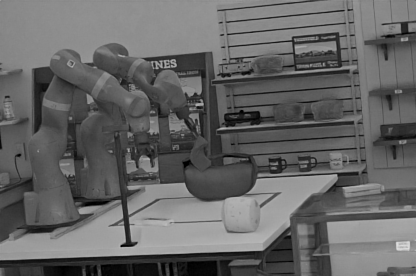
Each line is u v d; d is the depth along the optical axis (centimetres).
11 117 752.2
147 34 734.0
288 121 691.4
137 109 540.4
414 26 675.3
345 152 707.8
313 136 711.9
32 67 758.6
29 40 756.6
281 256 727.6
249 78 687.3
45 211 553.4
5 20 759.4
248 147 724.1
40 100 752.1
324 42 688.6
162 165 716.8
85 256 503.7
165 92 581.6
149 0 730.7
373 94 682.6
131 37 737.2
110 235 529.8
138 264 755.1
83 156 738.9
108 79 545.7
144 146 547.4
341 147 708.0
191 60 717.7
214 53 723.6
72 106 746.2
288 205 560.4
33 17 753.7
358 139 703.3
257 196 595.9
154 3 730.0
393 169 702.5
